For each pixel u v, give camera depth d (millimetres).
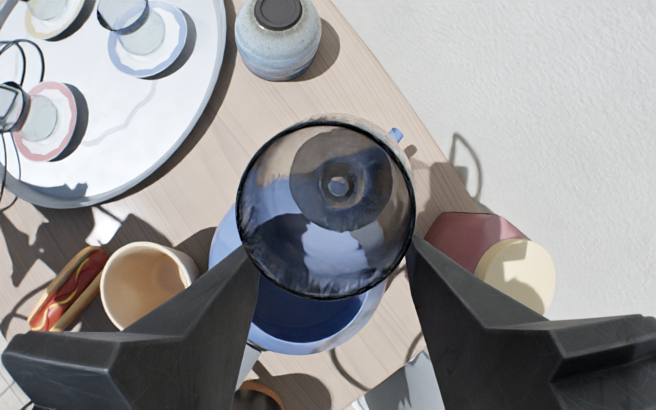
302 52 331
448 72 392
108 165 361
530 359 56
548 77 268
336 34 396
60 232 358
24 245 350
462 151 485
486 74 338
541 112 303
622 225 286
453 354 89
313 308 401
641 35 165
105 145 359
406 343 423
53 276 358
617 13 171
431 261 102
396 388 918
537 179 372
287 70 351
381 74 406
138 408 53
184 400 70
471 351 79
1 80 330
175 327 74
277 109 390
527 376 57
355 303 393
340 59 398
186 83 370
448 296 90
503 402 65
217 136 382
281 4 301
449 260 103
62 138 341
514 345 61
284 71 352
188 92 371
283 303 396
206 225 384
